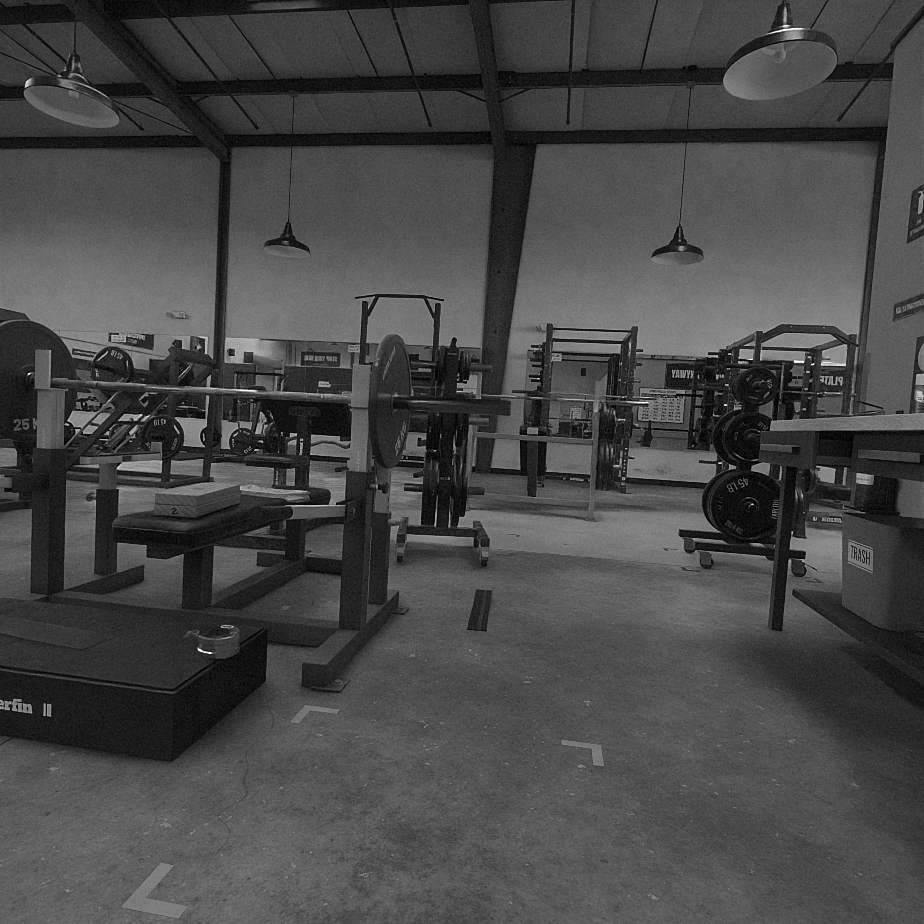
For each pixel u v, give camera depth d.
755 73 4.411
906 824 1.299
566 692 1.855
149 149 11.290
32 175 11.684
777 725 1.721
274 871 1.056
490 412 1.977
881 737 1.687
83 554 3.185
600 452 5.519
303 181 10.870
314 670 1.769
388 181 10.636
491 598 2.827
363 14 7.793
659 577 3.461
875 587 2.091
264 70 9.062
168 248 11.328
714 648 2.330
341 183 10.766
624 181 10.036
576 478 9.910
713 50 7.972
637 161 9.990
